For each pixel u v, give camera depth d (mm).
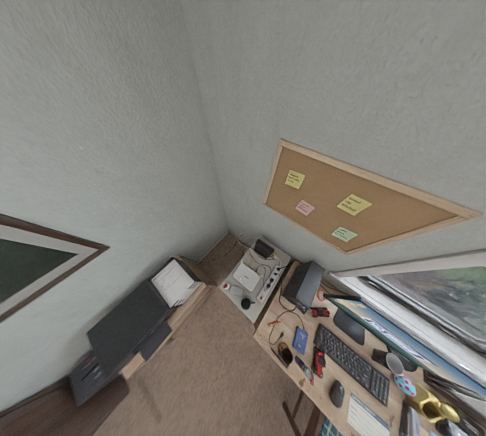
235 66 418
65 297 617
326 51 284
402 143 303
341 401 651
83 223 512
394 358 723
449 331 688
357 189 423
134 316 801
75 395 810
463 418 643
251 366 1224
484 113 222
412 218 381
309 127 401
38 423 718
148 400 1099
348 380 715
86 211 498
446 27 198
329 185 475
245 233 1567
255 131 532
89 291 699
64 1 273
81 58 322
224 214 1542
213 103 572
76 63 321
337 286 980
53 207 425
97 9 304
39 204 398
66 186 421
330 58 287
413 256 463
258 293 963
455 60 209
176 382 1158
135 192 602
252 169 702
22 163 338
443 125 254
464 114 234
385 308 766
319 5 252
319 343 784
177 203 848
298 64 325
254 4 304
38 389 798
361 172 381
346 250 646
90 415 870
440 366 530
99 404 937
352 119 329
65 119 352
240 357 1256
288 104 395
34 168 356
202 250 1625
